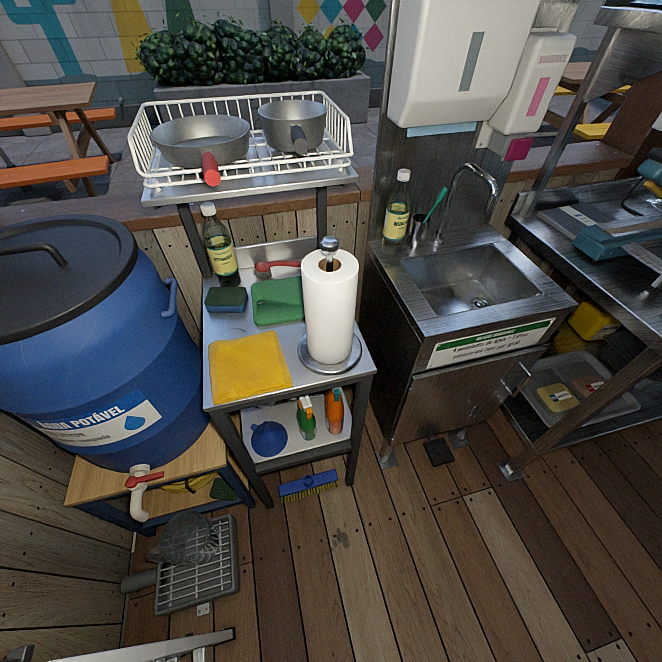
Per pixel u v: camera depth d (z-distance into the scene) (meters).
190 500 1.164
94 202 0.853
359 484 1.322
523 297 0.890
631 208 1.071
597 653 0.996
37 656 0.721
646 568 1.136
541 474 1.347
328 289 0.525
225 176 0.526
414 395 0.912
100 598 0.959
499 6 0.549
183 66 3.557
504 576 1.121
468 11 0.544
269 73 3.786
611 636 1.021
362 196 0.910
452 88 0.624
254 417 1.057
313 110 0.629
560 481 1.329
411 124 0.681
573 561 1.158
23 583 0.723
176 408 0.782
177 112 3.795
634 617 1.050
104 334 0.550
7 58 3.550
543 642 1.012
